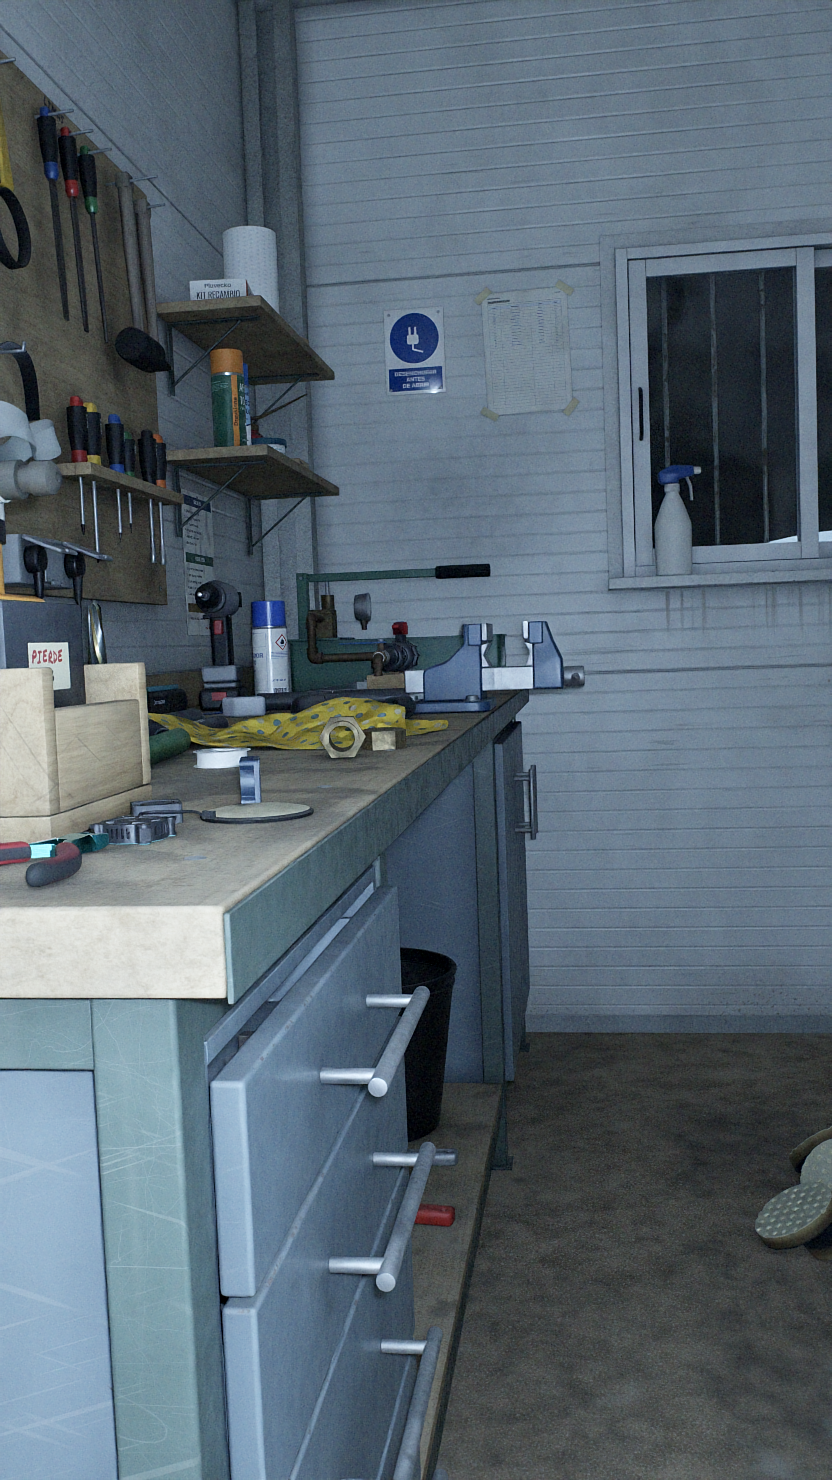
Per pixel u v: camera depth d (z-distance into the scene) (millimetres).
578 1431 1599
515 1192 2306
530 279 3102
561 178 3073
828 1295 1904
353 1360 838
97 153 2102
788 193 3003
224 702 2061
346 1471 806
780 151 2998
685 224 3042
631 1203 2242
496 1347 1799
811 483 3043
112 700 869
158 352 2155
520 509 3150
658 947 3190
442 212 3119
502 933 2423
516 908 2655
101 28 2192
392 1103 1022
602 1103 2731
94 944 535
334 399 3192
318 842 712
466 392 3145
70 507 1955
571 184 3071
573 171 3068
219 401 2462
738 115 3005
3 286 1747
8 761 719
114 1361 571
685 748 3141
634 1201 2250
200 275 2731
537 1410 1647
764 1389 1672
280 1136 665
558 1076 2912
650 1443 1569
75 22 2078
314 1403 724
